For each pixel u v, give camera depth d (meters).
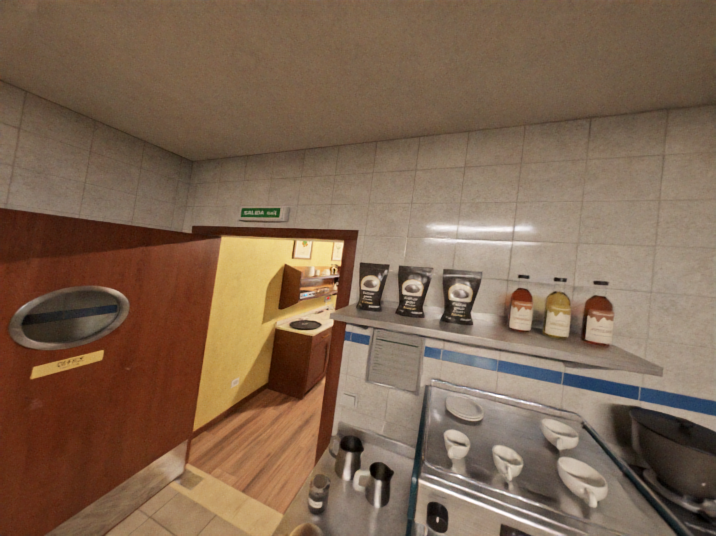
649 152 0.799
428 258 1.021
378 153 1.136
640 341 0.773
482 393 0.915
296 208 1.275
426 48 0.638
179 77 0.816
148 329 1.250
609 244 0.818
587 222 0.843
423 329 0.738
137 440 1.260
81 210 1.134
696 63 0.623
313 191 1.246
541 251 0.883
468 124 0.960
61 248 0.935
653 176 0.791
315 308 3.407
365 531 0.696
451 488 0.506
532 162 0.915
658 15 0.518
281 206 1.254
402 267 0.924
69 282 0.965
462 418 0.726
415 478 0.527
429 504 0.503
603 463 0.603
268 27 0.612
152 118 1.093
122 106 1.015
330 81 0.783
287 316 2.791
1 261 0.811
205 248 1.497
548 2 0.509
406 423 1.002
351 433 1.060
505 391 0.890
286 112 0.971
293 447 1.804
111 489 1.177
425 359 0.995
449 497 0.497
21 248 0.847
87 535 1.109
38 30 0.672
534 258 0.889
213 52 0.702
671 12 0.510
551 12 0.528
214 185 1.502
